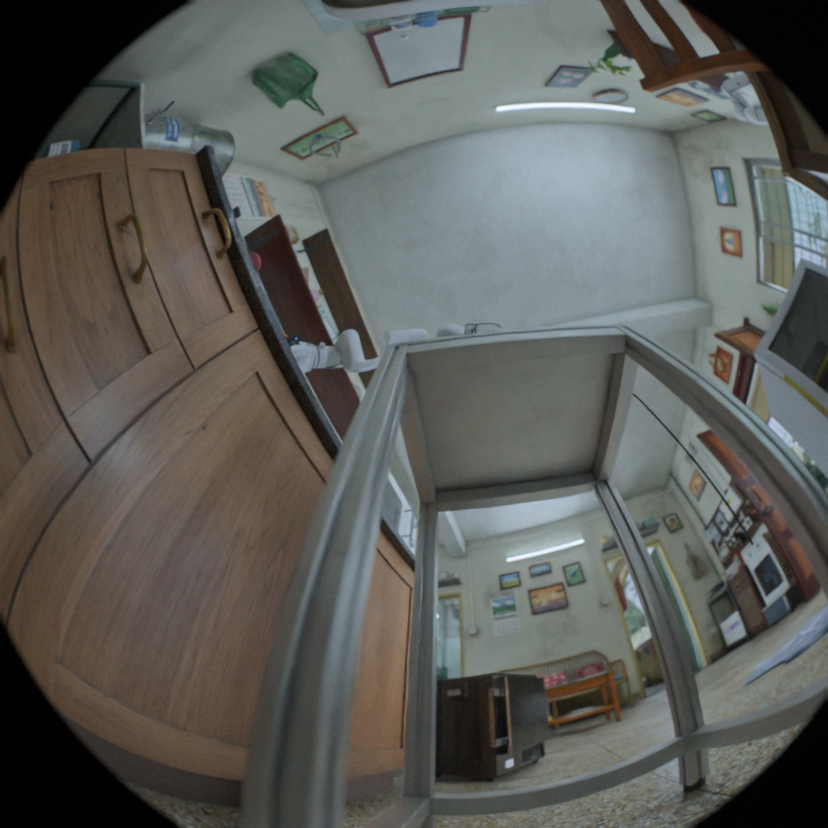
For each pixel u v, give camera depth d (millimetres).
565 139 1607
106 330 196
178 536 267
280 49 290
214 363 398
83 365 158
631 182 1734
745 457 194
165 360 296
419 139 1596
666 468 3631
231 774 101
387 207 2046
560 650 2587
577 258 2224
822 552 64
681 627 2269
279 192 1325
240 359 464
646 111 986
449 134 1615
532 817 144
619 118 1251
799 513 108
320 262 1654
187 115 353
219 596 293
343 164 1643
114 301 204
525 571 3682
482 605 3457
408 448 574
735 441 211
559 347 456
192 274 356
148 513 231
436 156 1794
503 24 354
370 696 501
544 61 617
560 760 516
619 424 538
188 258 343
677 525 3189
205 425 367
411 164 1835
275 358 574
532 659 2616
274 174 1262
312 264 1658
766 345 481
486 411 570
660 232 1955
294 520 524
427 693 317
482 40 476
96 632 88
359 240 2199
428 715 284
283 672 102
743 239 1226
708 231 1631
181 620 215
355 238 2188
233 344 472
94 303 170
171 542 252
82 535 124
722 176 1053
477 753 547
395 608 811
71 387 140
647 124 1242
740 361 1793
